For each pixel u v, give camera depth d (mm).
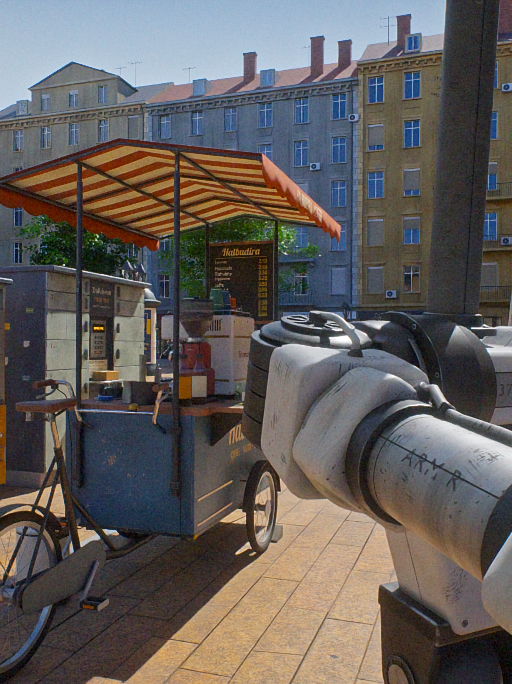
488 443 312
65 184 3489
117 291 6413
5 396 5473
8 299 5471
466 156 629
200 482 3074
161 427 3007
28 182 3383
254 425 509
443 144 642
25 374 5409
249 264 4636
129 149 3190
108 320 6353
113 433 3148
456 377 523
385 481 344
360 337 510
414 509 319
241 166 3110
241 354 3607
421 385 390
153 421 2945
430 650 598
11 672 2309
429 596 610
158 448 3068
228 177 3475
